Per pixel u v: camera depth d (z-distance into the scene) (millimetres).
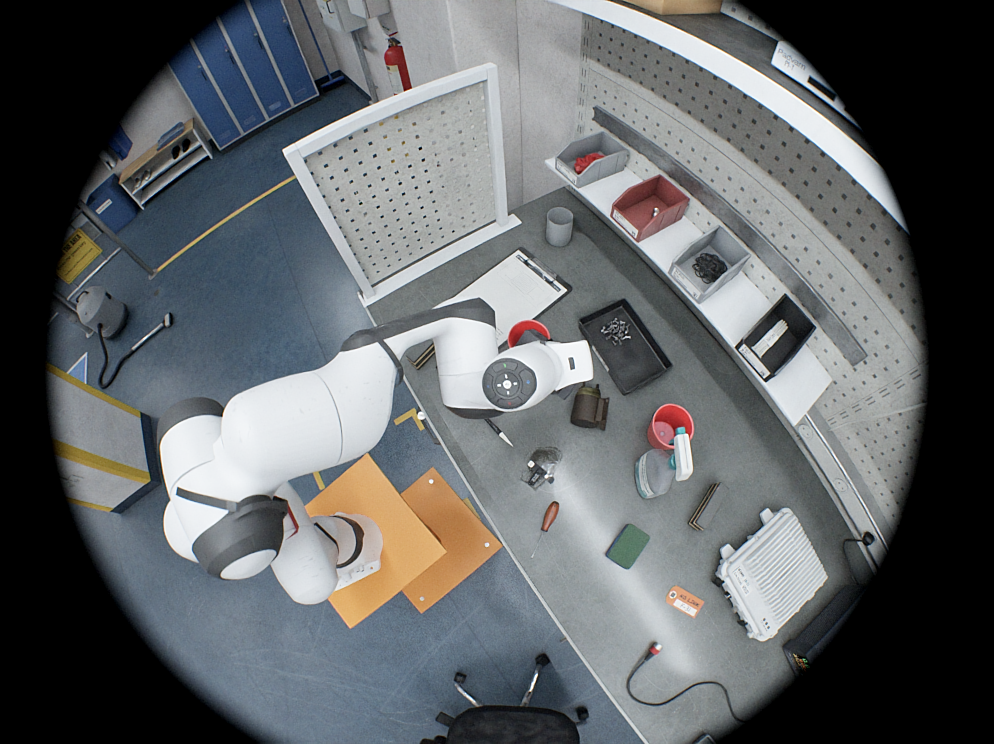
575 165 987
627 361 1047
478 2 905
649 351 1054
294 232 2556
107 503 1638
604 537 874
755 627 685
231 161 3152
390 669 1439
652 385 1018
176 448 336
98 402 1593
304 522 633
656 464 791
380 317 1171
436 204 1083
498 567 1615
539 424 1002
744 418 953
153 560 1665
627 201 906
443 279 1209
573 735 952
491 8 941
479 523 1691
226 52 2396
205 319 2326
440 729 1301
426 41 1129
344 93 3423
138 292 2558
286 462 351
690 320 1087
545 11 892
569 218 1185
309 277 2362
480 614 1533
